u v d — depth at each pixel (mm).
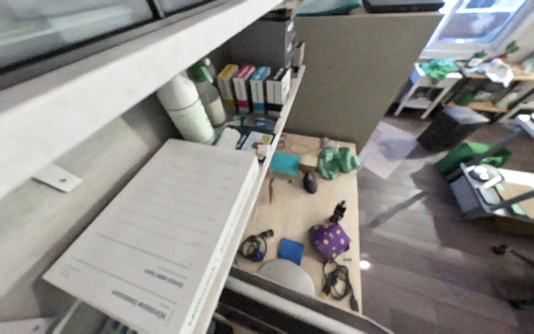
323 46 675
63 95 56
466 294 1051
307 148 970
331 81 770
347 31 616
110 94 68
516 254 1095
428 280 1111
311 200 759
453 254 1194
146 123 343
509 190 1219
